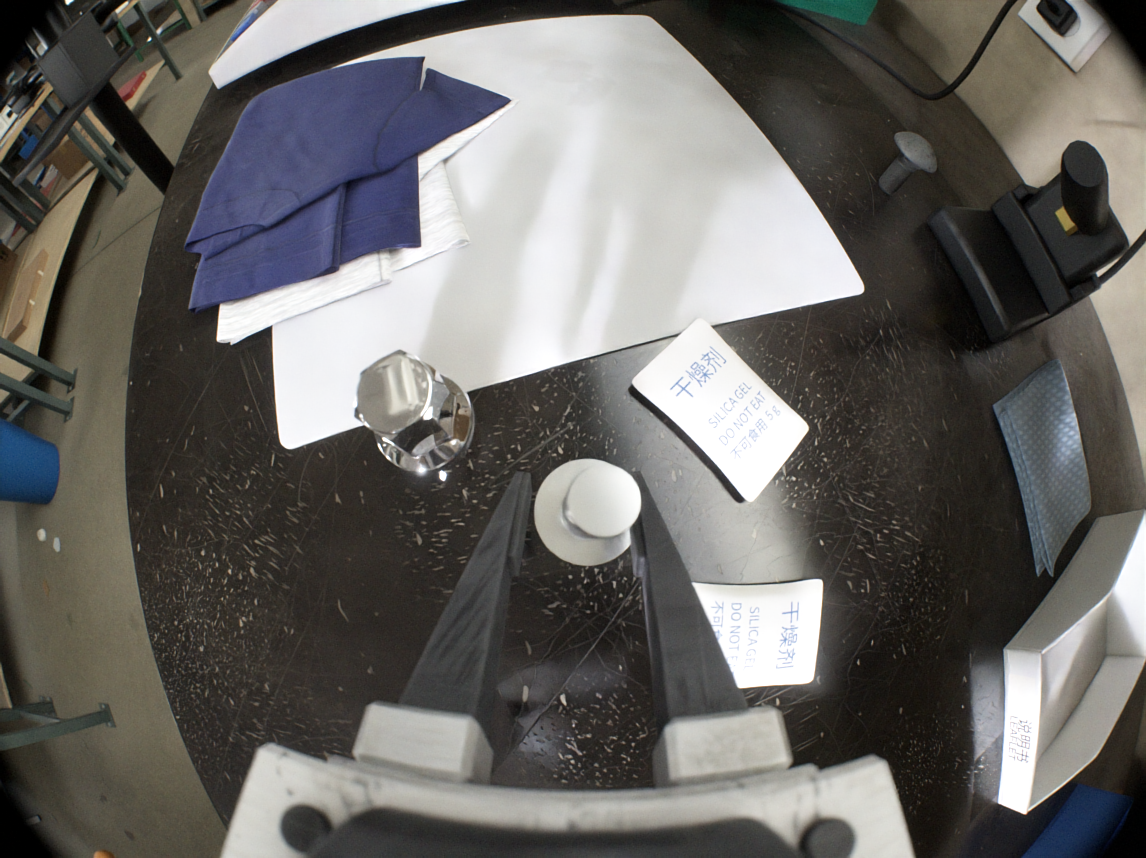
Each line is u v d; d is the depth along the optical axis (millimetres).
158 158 503
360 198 157
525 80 196
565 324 158
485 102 183
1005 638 137
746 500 148
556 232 168
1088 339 201
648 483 147
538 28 216
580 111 190
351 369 149
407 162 165
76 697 620
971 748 121
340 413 145
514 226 168
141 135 428
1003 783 110
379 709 56
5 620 592
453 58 202
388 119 165
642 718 128
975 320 181
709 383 149
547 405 152
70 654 663
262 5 170
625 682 131
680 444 151
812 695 131
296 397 145
